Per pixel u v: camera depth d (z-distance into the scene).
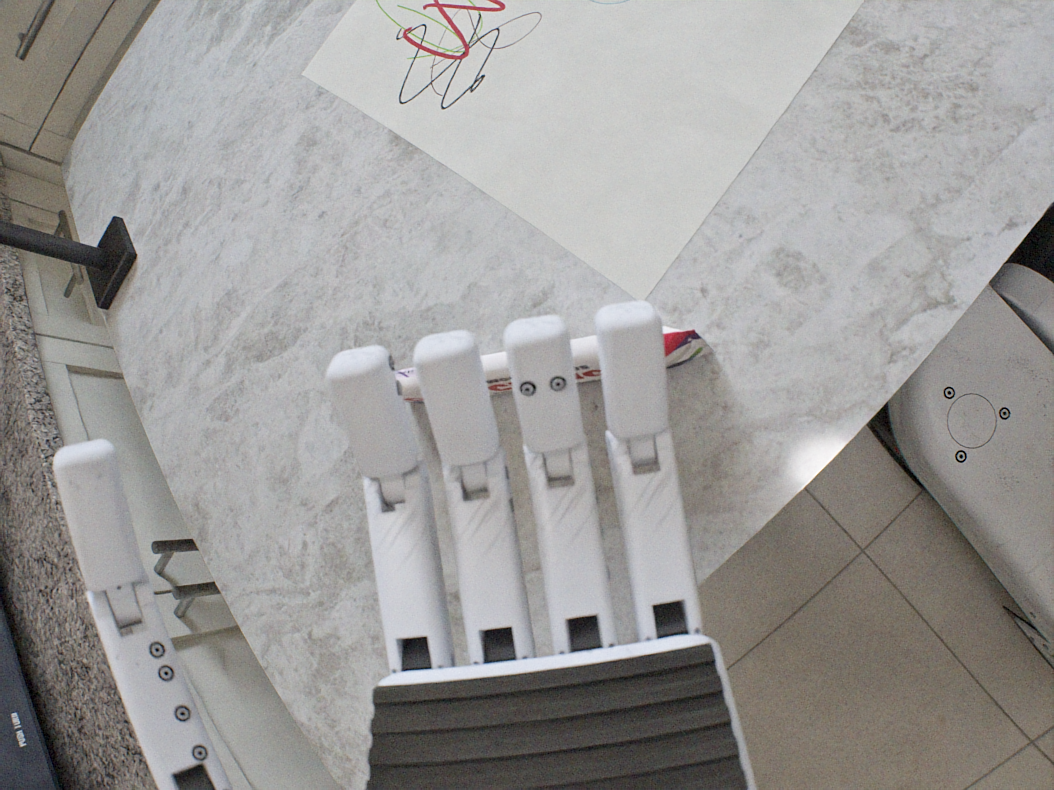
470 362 0.133
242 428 0.367
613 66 0.284
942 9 0.216
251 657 0.525
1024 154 0.199
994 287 0.483
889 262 0.223
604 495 0.264
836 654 0.816
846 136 0.233
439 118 0.326
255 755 0.442
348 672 0.313
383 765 0.111
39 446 0.465
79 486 0.103
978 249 0.206
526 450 0.150
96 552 0.106
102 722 0.386
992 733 0.693
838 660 0.813
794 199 0.242
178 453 0.395
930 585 0.769
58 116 0.754
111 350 0.678
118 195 0.487
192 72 0.459
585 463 0.146
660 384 0.137
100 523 0.107
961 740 0.711
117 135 0.510
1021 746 0.674
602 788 0.102
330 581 0.324
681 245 0.261
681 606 0.144
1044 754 0.661
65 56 0.701
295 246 0.363
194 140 0.436
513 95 0.307
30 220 0.715
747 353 0.245
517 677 0.123
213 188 0.413
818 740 0.806
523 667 0.128
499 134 0.307
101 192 0.507
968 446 0.468
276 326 0.362
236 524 0.361
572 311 0.280
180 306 0.412
